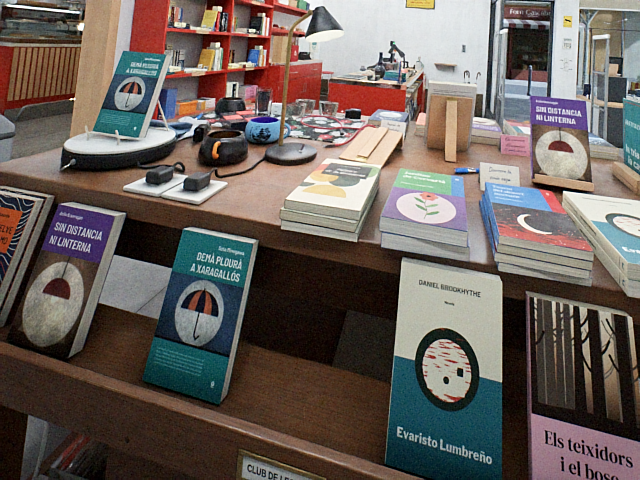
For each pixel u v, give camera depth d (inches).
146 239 25.40
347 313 32.93
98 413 17.86
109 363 20.93
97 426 17.82
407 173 27.67
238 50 146.39
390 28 235.36
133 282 59.61
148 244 25.33
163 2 94.50
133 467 24.29
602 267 19.89
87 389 18.09
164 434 17.06
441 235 19.67
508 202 23.27
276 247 21.91
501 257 18.93
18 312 22.21
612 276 19.08
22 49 148.04
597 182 33.71
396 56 233.15
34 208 24.38
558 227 20.30
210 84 122.49
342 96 104.12
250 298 36.76
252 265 21.55
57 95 163.13
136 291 57.63
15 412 27.69
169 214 23.59
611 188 32.38
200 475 16.54
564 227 20.34
